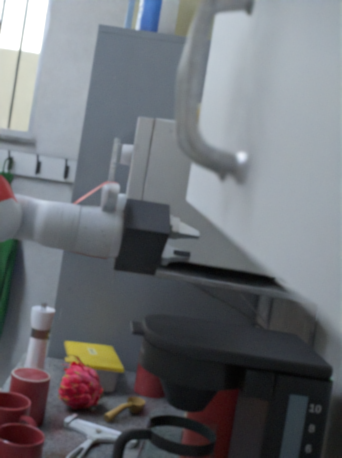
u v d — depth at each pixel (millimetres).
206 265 1203
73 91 2961
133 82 1760
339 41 227
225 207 459
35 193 2979
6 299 2864
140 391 1593
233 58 562
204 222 1201
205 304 1757
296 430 890
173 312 1763
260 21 432
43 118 2972
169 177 1203
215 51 775
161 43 1754
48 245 950
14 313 2995
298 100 278
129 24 2209
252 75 429
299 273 231
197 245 1202
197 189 718
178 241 1204
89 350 1669
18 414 1152
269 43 380
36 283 2986
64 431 1318
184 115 400
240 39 532
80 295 1779
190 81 398
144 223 927
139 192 1208
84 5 2951
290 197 264
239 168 394
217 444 1156
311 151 241
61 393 1434
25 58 5742
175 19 1814
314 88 252
